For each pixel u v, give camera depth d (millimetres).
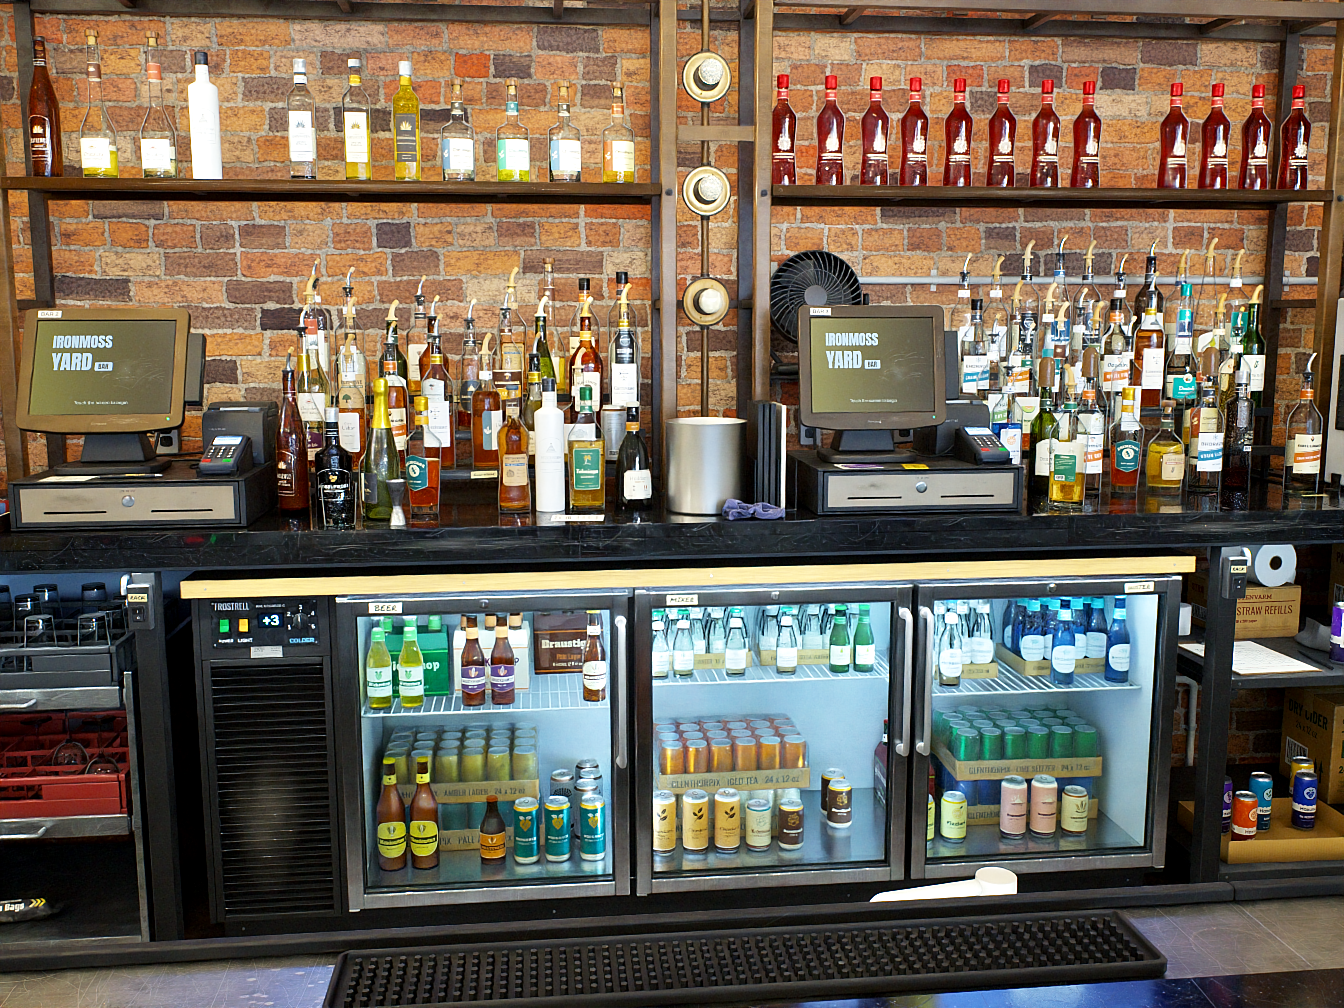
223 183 3001
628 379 3186
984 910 972
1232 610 2996
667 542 2783
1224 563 2969
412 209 3384
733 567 2884
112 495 2690
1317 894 1004
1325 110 3634
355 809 2872
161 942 909
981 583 2966
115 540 2646
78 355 2803
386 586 2797
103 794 2828
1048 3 3173
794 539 2815
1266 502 3071
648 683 2907
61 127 3253
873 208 3526
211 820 2890
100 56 3239
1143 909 984
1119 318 3432
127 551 2652
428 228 3396
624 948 916
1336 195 3332
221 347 3380
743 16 3344
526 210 3418
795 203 3417
